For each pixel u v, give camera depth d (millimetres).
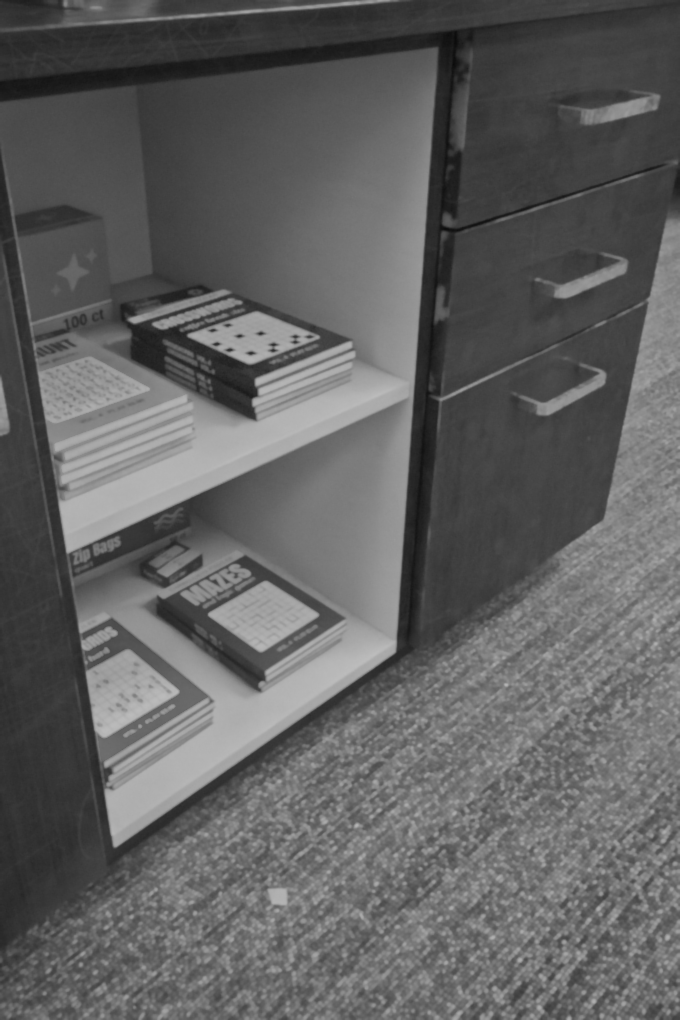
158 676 1029
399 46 773
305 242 1008
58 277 1021
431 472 1031
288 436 872
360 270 966
